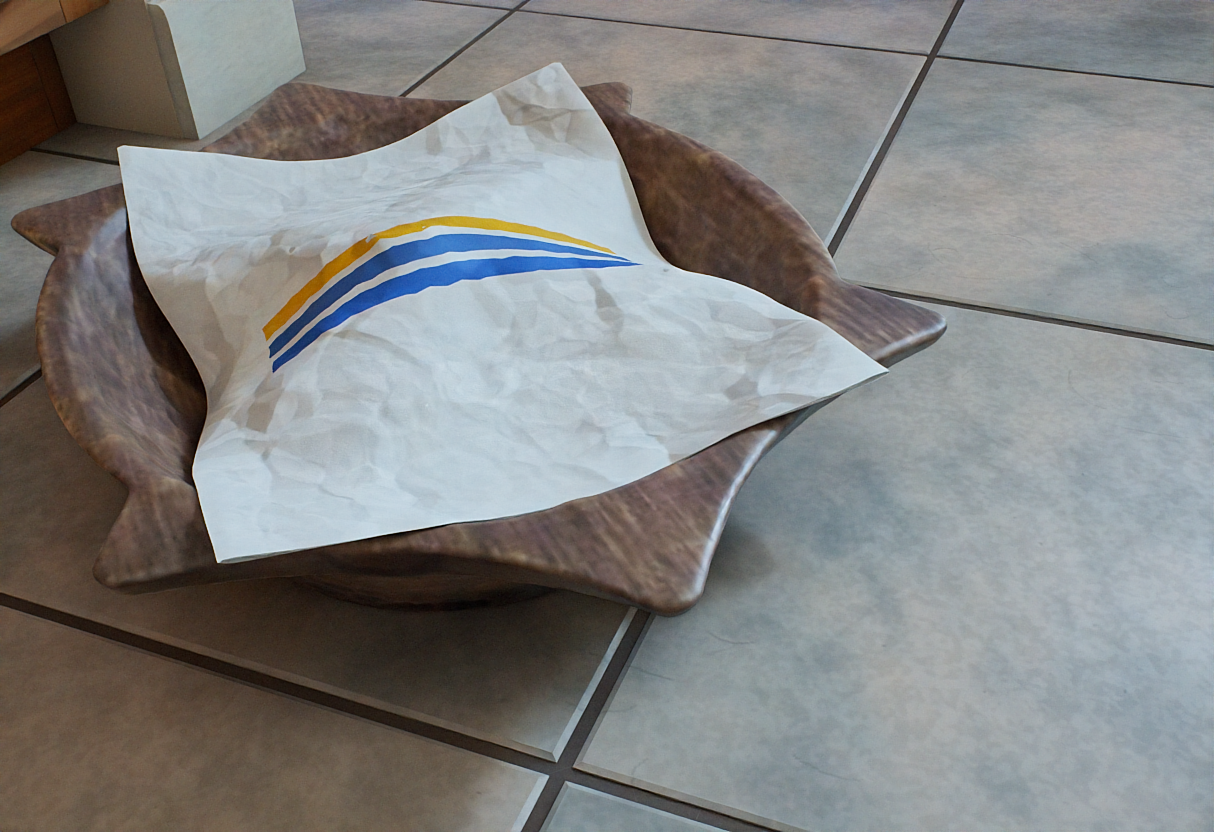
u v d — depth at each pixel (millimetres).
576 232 592
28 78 819
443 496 444
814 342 492
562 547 404
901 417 575
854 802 411
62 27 820
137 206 608
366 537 404
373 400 478
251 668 465
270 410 486
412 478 453
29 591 499
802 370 477
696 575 393
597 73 913
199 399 561
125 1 787
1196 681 447
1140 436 559
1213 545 503
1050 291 658
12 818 414
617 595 390
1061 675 451
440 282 520
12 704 453
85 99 851
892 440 562
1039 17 981
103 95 843
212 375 546
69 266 559
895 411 579
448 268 525
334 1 1054
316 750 433
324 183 666
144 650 474
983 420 572
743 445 443
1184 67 894
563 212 604
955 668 455
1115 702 441
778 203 587
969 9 999
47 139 845
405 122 694
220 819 411
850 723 436
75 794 421
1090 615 474
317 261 543
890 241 705
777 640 468
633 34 974
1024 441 559
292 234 571
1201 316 636
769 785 417
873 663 458
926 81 886
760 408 461
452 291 519
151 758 432
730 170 618
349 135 686
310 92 708
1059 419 571
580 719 443
